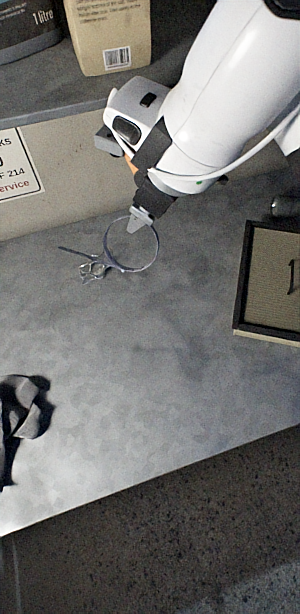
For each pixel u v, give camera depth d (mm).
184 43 421
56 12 404
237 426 585
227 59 230
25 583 1168
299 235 738
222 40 228
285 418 589
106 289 729
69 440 581
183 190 345
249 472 1312
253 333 646
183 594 1142
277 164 883
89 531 1232
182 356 650
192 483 1298
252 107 249
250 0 208
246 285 684
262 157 845
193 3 473
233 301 706
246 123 263
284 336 609
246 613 1116
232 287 723
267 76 228
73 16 339
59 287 735
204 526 1230
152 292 722
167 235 798
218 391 615
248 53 222
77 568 1182
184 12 461
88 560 1192
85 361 650
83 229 815
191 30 437
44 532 1235
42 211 768
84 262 766
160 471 553
